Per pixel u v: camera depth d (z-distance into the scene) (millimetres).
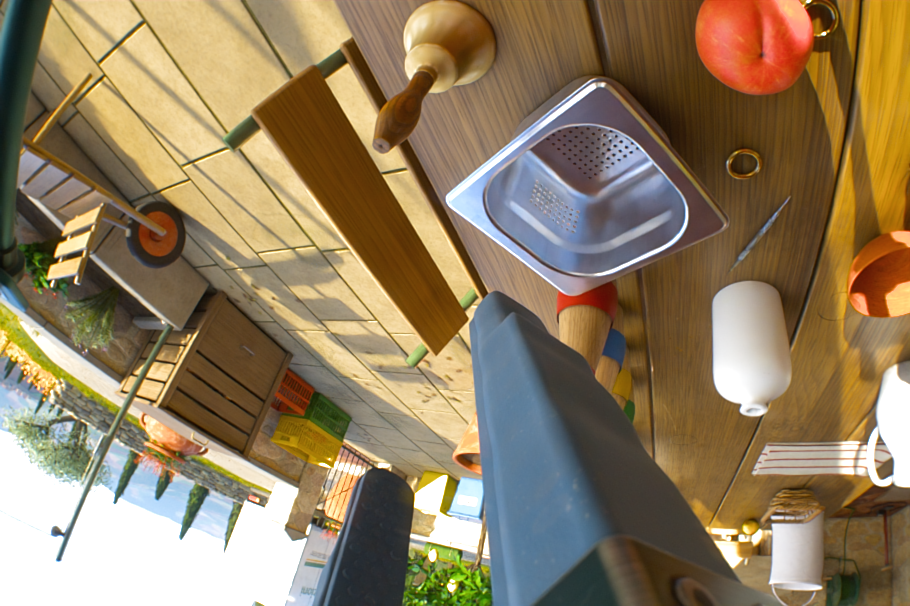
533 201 426
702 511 1384
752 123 346
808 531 1111
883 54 250
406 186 1584
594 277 413
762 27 226
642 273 547
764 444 854
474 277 679
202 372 2494
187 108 1470
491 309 105
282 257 2157
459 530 4951
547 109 357
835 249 421
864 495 3042
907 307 387
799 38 221
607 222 434
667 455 1011
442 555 4893
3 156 182
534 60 361
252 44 1205
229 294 2660
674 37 309
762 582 3306
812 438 786
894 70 255
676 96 351
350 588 87
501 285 634
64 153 1710
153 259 1915
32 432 11836
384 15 353
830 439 773
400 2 340
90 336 2328
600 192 455
